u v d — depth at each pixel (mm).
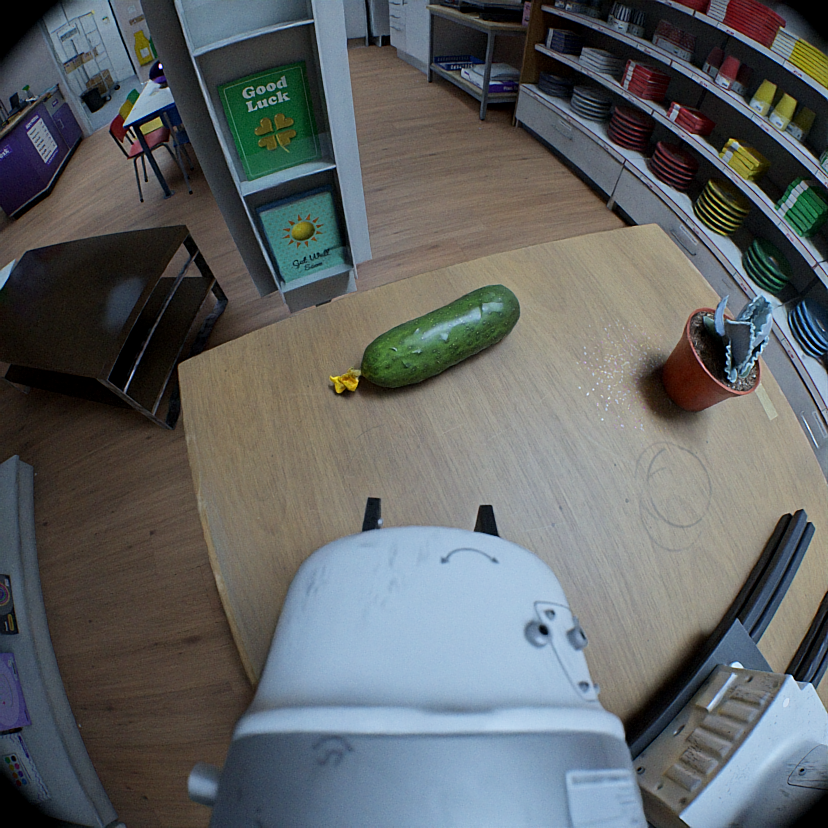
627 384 320
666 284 373
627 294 363
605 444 298
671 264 387
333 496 281
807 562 246
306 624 69
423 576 75
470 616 67
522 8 1480
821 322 955
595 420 306
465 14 1643
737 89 843
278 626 76
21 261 1113
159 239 1057
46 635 878
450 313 288
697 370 259
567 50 1458
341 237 706
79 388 1145
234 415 306
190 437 297
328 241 675
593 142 1597
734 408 312
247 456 292
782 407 314
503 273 368
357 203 647
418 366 287
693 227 1301
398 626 64
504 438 300
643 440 299
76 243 1105
